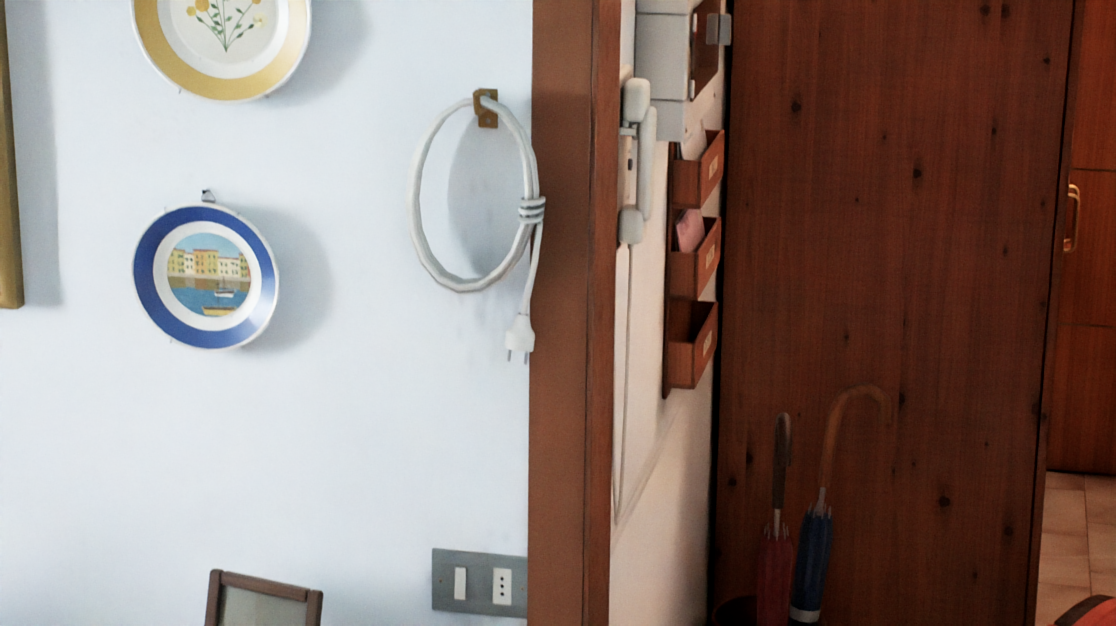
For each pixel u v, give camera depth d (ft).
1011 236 12.523
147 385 8.395
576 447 8.052
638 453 10.569
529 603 8.268
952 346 12.773
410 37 7.785
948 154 12.472
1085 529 18.200
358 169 7.965
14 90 8.177
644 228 9.061
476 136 7.832
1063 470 19.522
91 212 8.246
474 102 7.607
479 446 8.162
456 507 8.251
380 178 7.956
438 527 8.291
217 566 8.544
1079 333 19.102
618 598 10.273
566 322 7.926
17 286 8.340
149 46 7.936
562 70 7.672
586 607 8.221
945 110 12.409
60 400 8.494
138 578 8.636
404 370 8.144
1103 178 18.696
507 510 8.208
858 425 13.029
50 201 8.270
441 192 7.919
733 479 13.296
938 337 12.776
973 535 13.061
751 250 12.877
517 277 7.944
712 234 11.374
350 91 7.890
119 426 8.470
